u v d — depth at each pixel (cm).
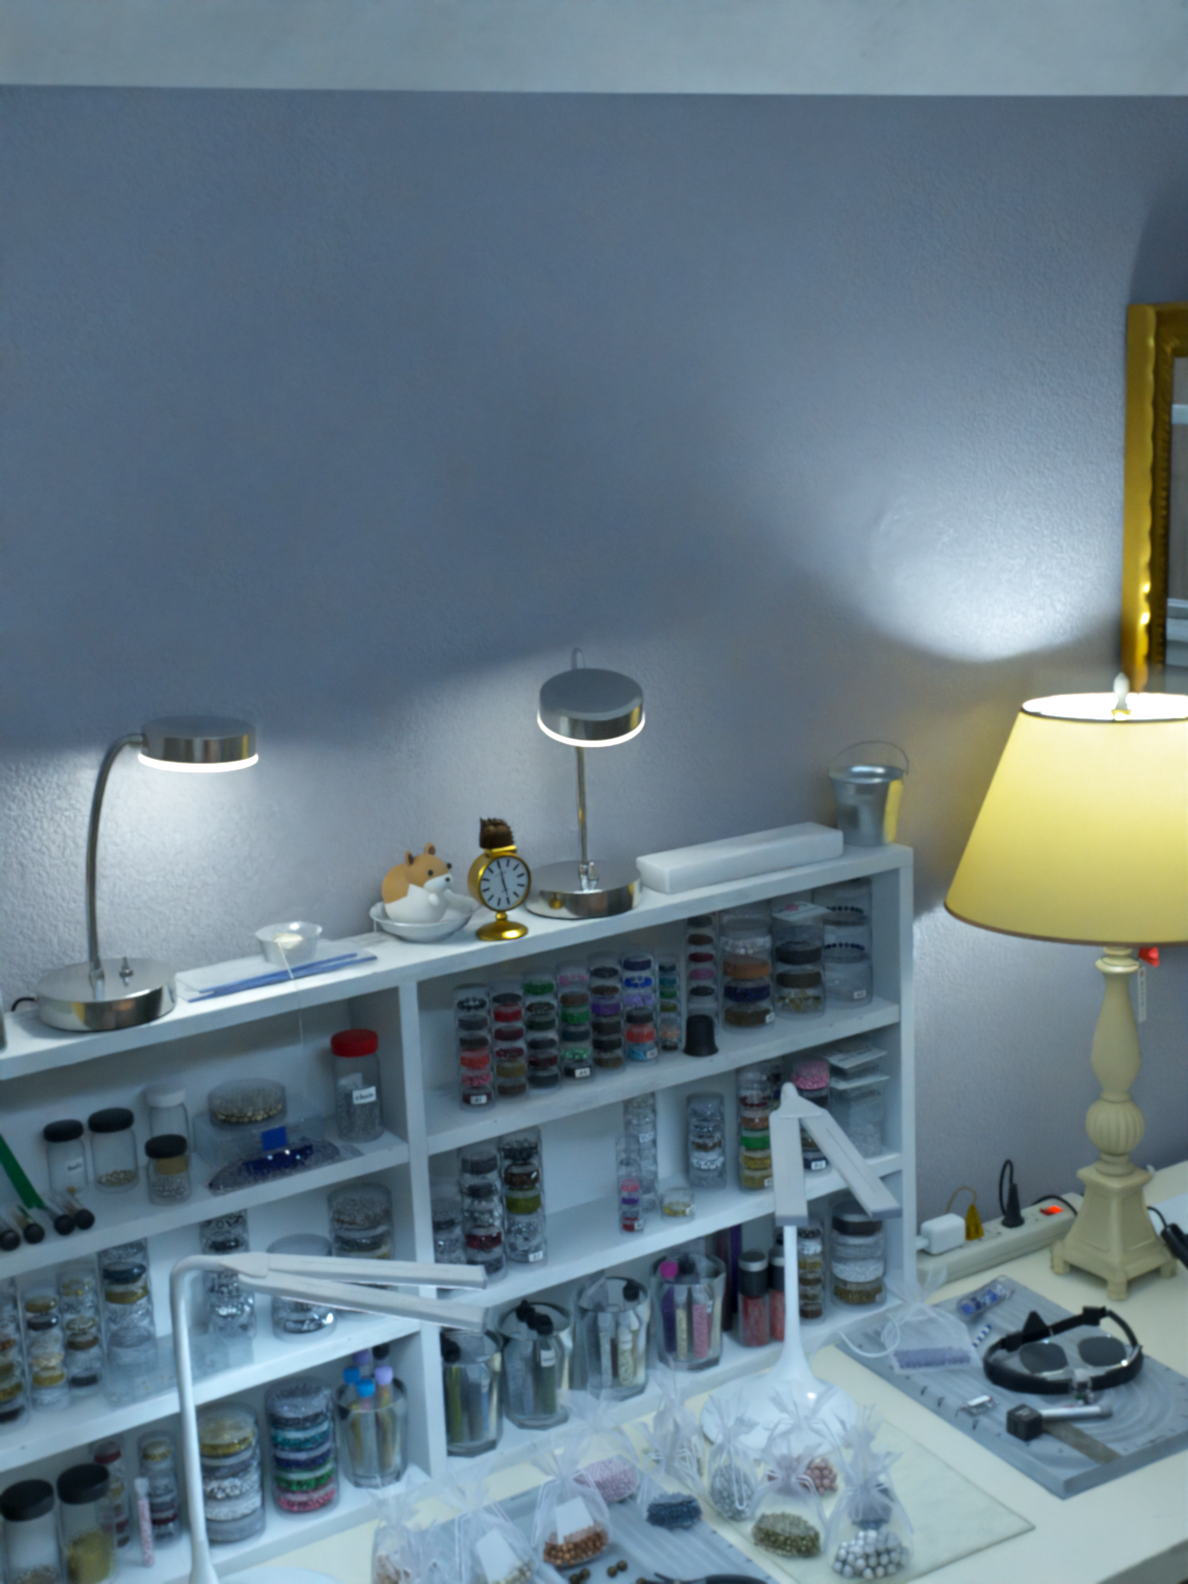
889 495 218.5
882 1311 221.8
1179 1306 223.6
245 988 177.5
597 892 192.3
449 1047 199.1
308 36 172.1
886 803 211.9
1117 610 239.5
